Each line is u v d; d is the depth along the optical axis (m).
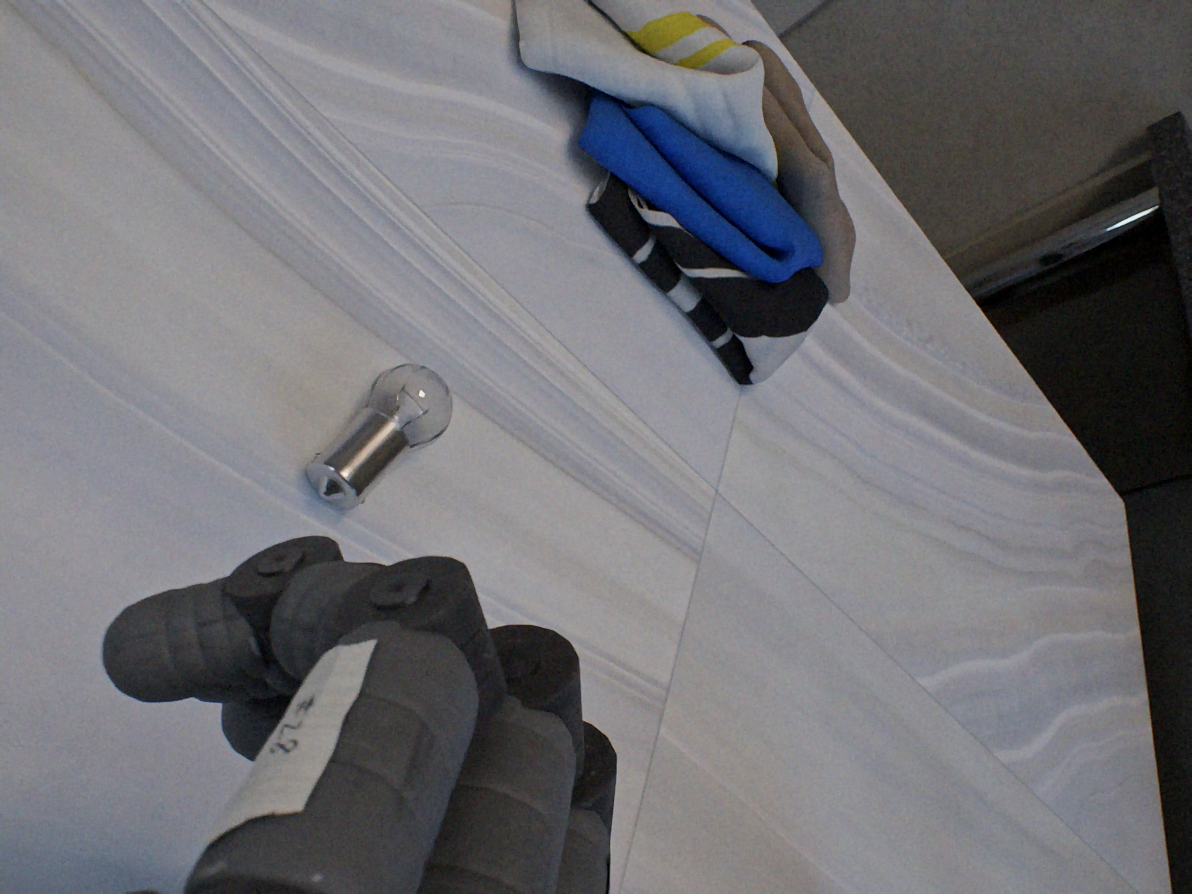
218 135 0.248
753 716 0.328
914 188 1.274
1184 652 1.333
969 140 1.205
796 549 0.382
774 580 0.364
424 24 0.322
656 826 0.279
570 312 0.328
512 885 0.081
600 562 0.298
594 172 0.366
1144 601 1.424
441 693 0.078
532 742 0.095
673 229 0.348
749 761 0.319
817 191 0.410
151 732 0.190
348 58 0.291
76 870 0.174
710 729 0.310
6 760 0.172
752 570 0.355
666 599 0.315
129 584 0.196
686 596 0.323
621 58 0.346
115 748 0.185
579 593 0.288
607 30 0.370
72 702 0.182
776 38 0.540
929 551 0.467
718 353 0.384
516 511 0.280
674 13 0.366
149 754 0.189
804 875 0.320
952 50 1.129
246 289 0.239
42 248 0.206
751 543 0.361
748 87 0.360
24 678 0.178
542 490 0.291
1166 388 1.358
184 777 0.192
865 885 0.342
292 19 0.280
